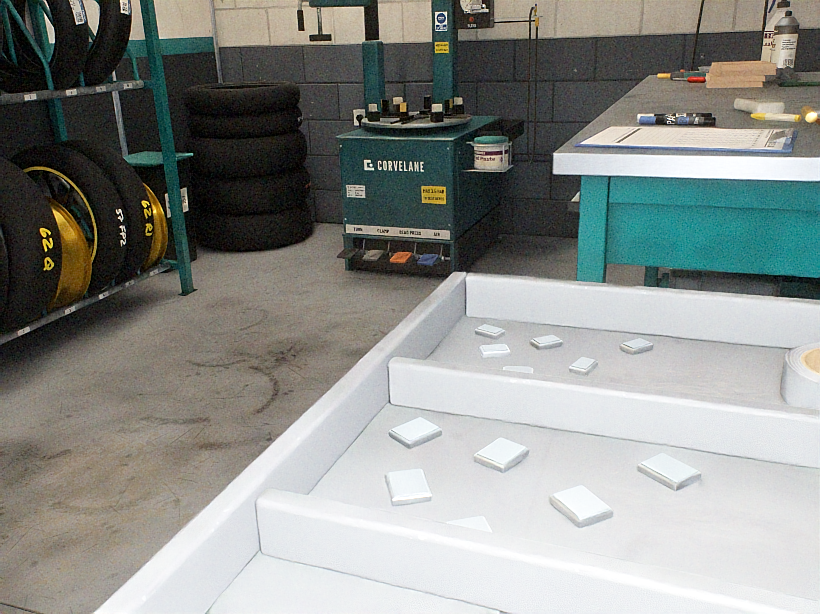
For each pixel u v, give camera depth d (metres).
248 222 4.042
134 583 0.270
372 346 2.846
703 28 3.612
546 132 4.017
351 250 3.507
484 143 3.330
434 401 0.446
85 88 2.922
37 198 2.623
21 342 3.007
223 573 0.309
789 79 2.151
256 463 0.341
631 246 1.307
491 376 0.429
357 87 4.308
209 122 3.916
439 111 3.404
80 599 1.635
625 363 0.504
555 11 3.818
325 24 4.258
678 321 0.534
